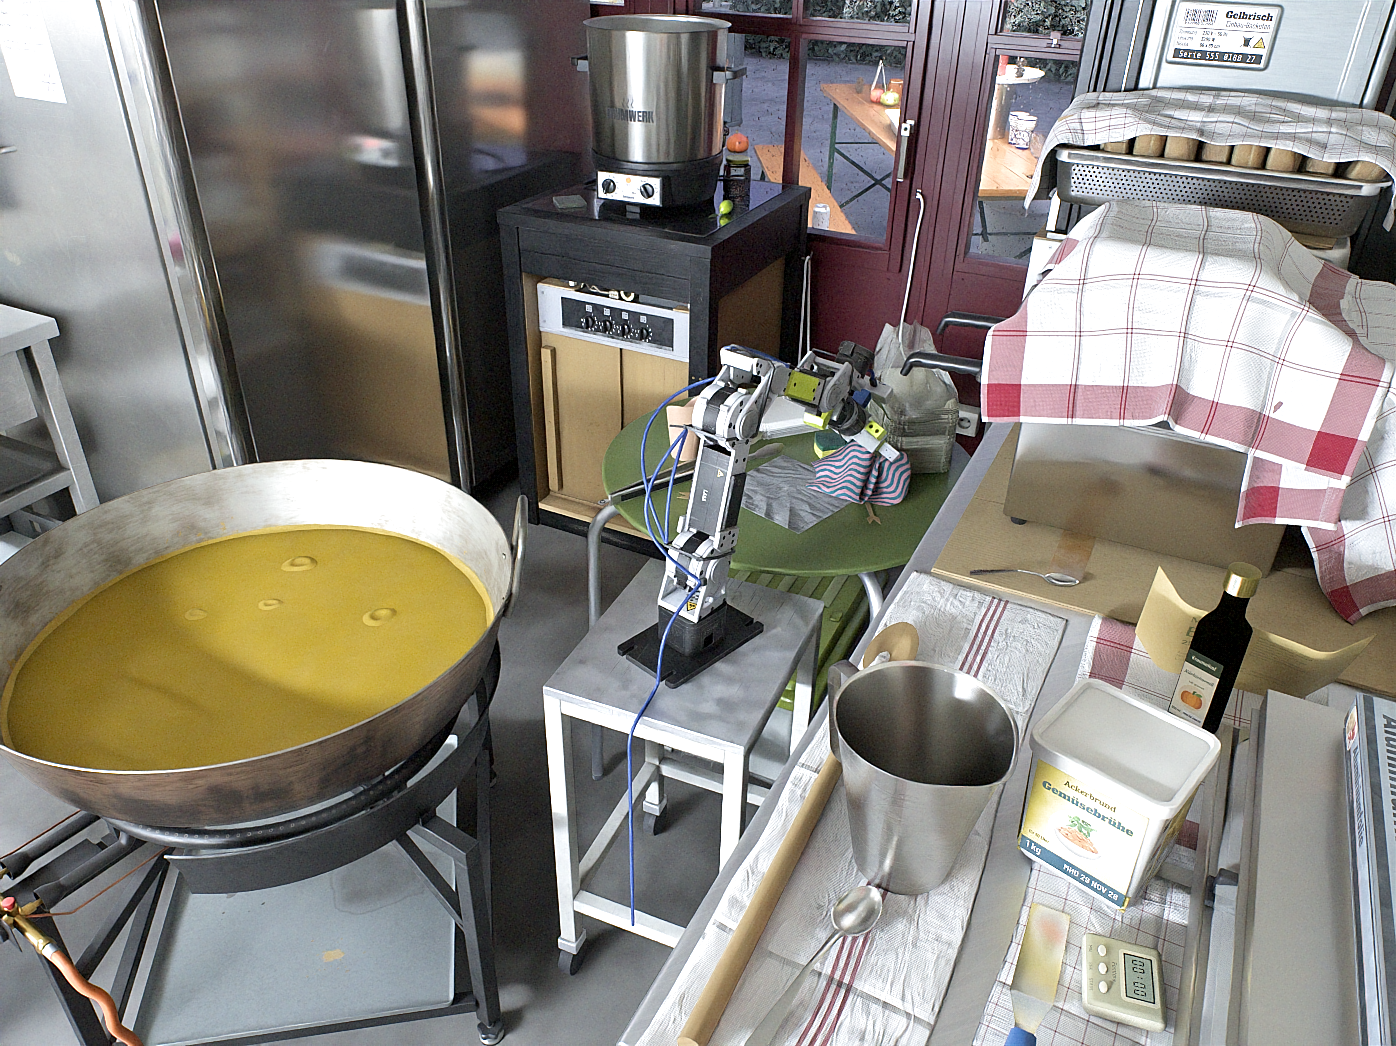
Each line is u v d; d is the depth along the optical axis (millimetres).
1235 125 1761
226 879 1468
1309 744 1006
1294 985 783
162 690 1588
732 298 2823
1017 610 1364
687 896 2071
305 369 2420
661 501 1949
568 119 3103
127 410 2388
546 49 2926
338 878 1956
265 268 2246
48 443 2608
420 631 1721
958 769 1001
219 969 1791
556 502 3203
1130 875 930
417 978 1782
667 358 2839
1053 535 1516
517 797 2285
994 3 2632
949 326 3079
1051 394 1373
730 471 1535
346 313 2492
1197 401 1317
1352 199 1689
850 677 971
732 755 1490
